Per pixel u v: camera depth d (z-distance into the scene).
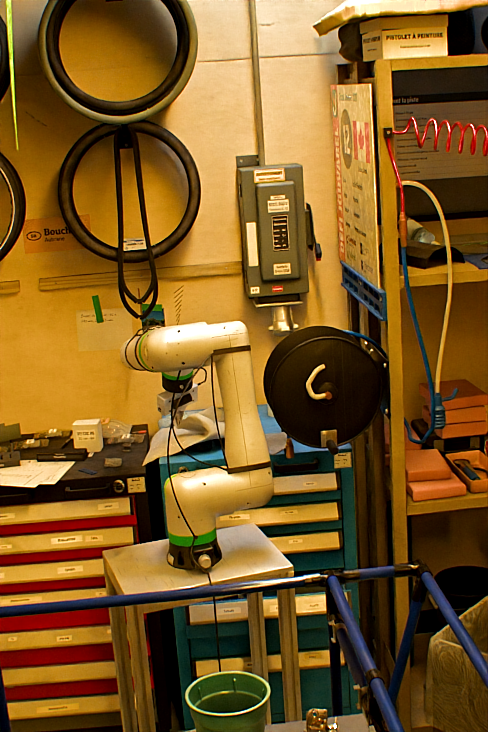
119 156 3.643
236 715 2.035
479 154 4.006
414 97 3.932
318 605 3.492
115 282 3.966
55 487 3.559
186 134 3.887
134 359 3.357
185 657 3.727
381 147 3.120
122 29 3.777
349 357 3.280
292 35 3.843
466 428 3.722
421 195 4.020
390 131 3.092
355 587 3.697
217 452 3.626
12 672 3.693
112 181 3.898
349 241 3.653
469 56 3.086
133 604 2.734
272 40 3.840
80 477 3.567
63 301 3.981
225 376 3.111
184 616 3.689
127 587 2.986
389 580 3.890
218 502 3.057
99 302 3.995
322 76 3.888
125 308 4.011
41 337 4.003
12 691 3.728
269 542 3.219
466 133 3.983
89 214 3.917
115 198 3.913
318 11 3.833
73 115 3.829
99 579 3.649
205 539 3.073
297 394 3.290
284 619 3.083
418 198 4.022
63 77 3.515
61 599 3.631
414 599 2.769
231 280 4.029
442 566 4.395
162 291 4.011
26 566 3.607
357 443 3.984
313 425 3.318
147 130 3.677
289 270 3.878
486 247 3.502
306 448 3.605
